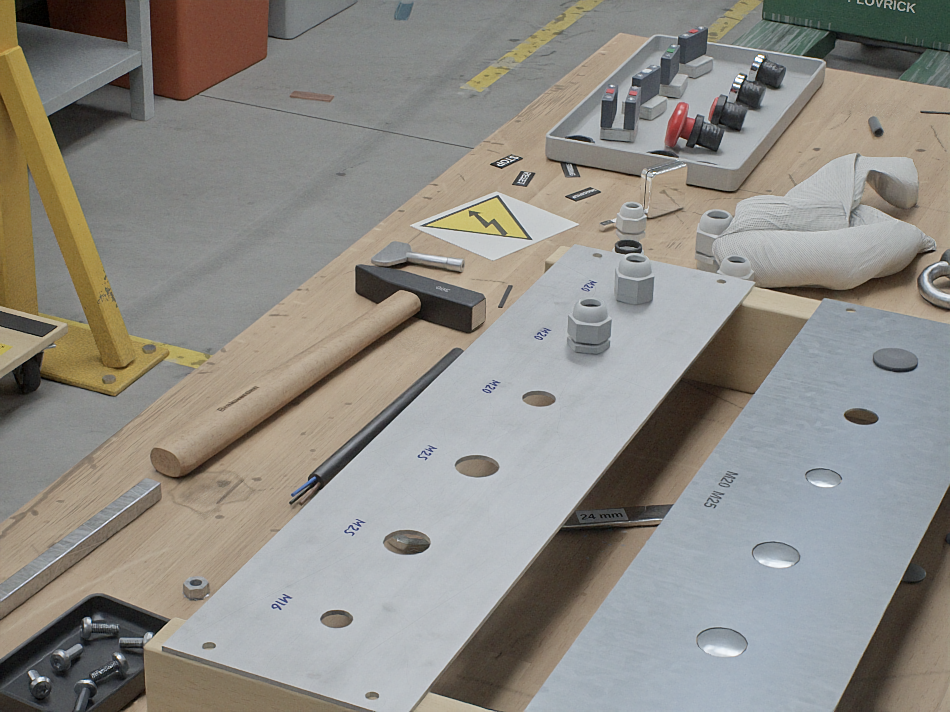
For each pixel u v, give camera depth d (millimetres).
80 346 3389
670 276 1431
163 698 1051
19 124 3200
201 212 3903
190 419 1379
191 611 1185
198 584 1202
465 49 4744
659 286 1416
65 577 1212
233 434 1339
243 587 1084
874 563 1121
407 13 4956
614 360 1319
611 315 1375
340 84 4524
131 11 4204
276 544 1121
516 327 1356
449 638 1049
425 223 1667
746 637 1058
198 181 4033
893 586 1102
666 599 1086
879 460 1219
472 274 1587
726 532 1145
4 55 3157
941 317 1542
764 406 1273
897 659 1161
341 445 1354
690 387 1436
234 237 3808
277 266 3704
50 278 3638
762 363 1415
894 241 1572
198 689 1038
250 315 3531
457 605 1075
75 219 3251
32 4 4574
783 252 1550
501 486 1180
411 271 1589
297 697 1012
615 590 1092
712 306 1391
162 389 3294
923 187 1760
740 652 1047
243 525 1266
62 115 4321
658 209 1687
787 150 1826
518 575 1101
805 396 1285
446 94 4486
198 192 3986
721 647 1050
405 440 1223
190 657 1032
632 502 1301
